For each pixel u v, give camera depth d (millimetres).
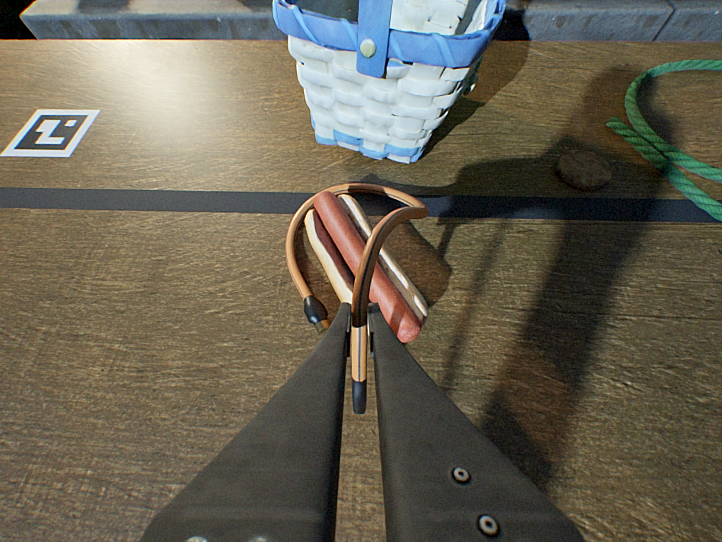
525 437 193
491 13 217
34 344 230
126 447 196
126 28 467
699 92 344
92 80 387
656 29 437
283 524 50
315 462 62
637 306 231
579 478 182
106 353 225
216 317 236
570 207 275
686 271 243
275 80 377
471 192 286
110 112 356
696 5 419
